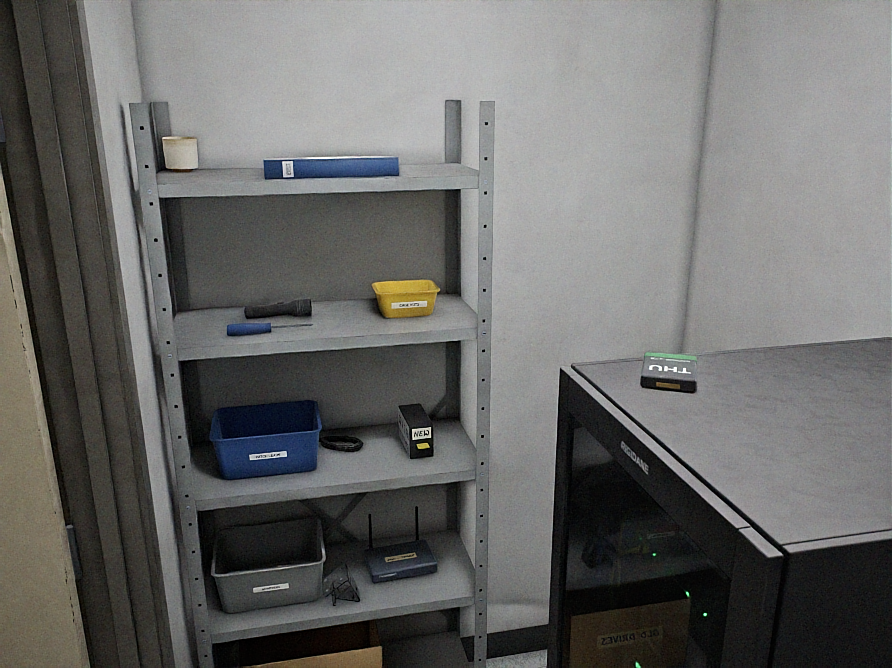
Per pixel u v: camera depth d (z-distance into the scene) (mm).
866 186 1584
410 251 2079
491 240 1760
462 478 1935
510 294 2181
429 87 1961
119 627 1476
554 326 2242
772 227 1890
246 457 1868
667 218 2218
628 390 1211
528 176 2089
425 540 2243
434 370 2200
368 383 2167
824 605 814
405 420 2007
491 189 1723
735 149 2017
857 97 1592
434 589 2077
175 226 1921
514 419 2306
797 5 1749
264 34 1839
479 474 1939
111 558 1430
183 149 1780
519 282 2176
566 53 2011
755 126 1928
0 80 1170
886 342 1437
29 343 1266
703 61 2100
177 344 1707
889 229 1534
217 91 1854
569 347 2274
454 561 2201
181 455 1751
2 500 1310
